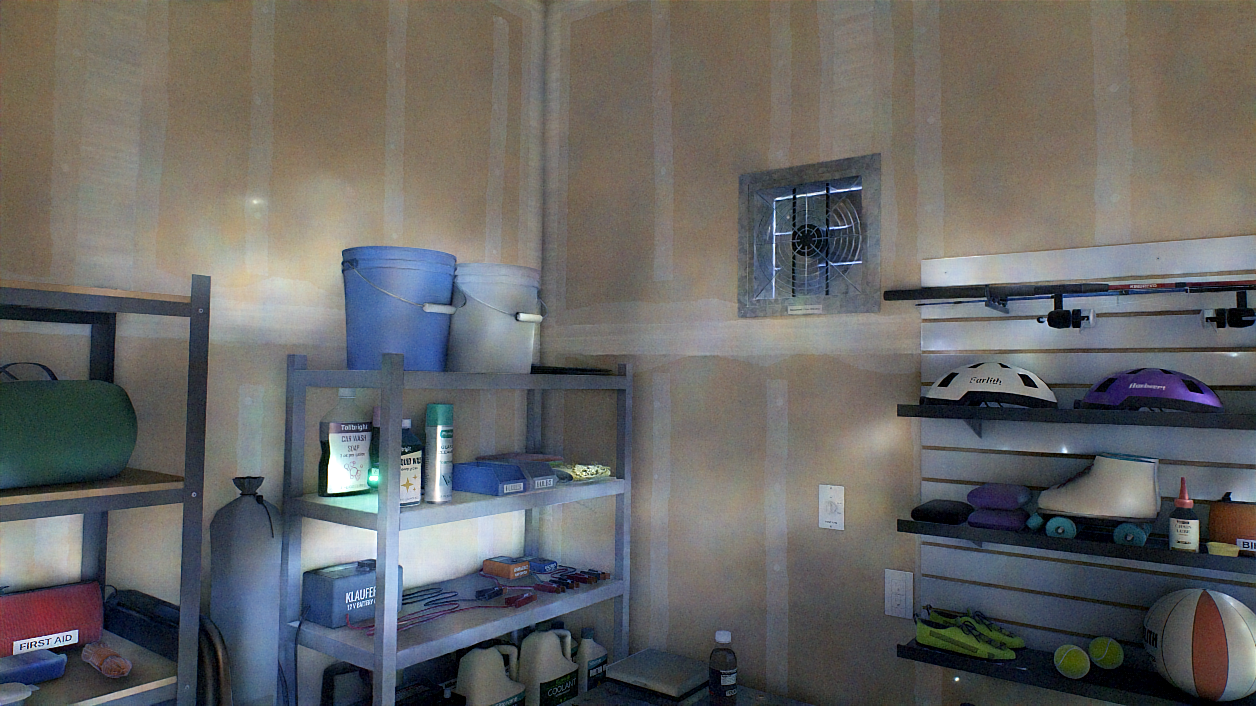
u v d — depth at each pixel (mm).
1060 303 1683
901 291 1876
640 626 2524
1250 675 1479
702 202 2454
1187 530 1532
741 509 2332
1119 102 1812
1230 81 1694
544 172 2847
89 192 1708
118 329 1749
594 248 2698
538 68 2838
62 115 1670
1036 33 1920
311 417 2116
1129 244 1783
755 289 2347
